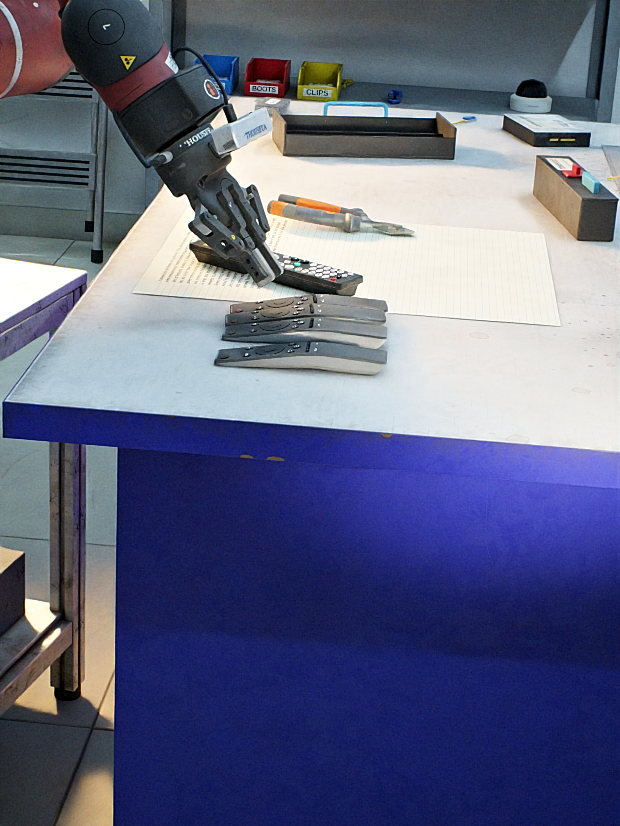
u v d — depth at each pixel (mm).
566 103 4500
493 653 1662
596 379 1659
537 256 2081
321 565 1644
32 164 4616
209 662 1694
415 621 1657
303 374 1626
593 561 1617
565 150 2714
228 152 1675
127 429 1512
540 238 2165
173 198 2265
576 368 1688
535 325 1816
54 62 2078
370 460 1502
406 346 1724
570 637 1648
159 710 1719
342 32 4603
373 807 1738
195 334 1723
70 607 2411
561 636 1649
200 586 1664
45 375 1584
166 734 1728
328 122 2673
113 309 1788
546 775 1707
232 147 1666
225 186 1746
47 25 2051
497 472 1496
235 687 1701
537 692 1673
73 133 4769
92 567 2894
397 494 1610
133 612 1681
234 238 1710
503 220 2250
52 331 2269
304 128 2671
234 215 1722
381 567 1639
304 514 1626
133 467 1624
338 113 2907
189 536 1645
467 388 1614
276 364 1631
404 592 1646
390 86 4598
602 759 1694
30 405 1512
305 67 4464
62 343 1674
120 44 1680
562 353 1730
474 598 1642
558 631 1647
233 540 1642
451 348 1726
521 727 1689
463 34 4576
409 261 2026
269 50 4638
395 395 1584
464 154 2640
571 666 1660
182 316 1778
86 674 2552
